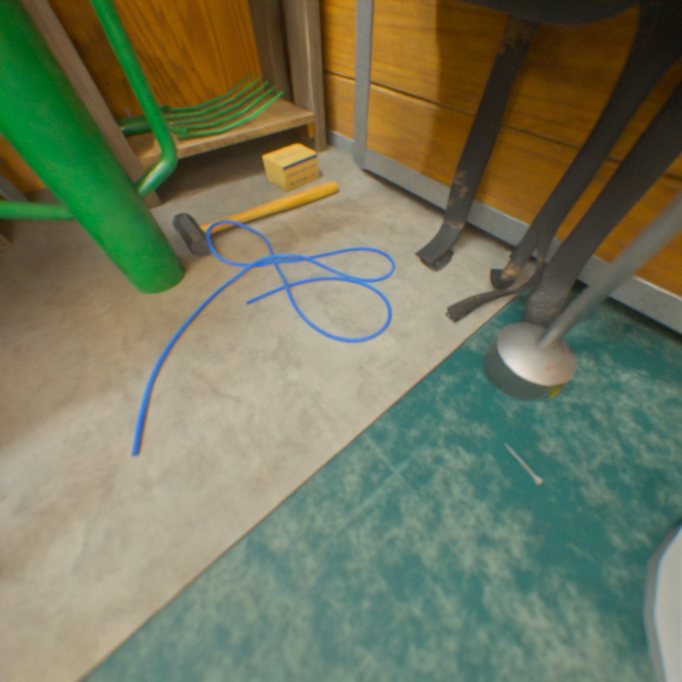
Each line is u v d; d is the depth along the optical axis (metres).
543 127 0.404
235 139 0.657
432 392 0.375
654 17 0.238
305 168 0.687
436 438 0.339
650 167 0.308
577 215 0.426
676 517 0.293
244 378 0.384
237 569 0.265
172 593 0.254
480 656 0.233
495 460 0.325
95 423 0.346
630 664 0.231
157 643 0.236
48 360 0.399
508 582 0.261
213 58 0.741
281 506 0.296
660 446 0.336
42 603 0.250
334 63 0.703
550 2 0.281
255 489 0.305
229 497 0.300
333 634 0.240
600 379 0.389
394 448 0.332
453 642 0.238
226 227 0.568
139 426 0.338
